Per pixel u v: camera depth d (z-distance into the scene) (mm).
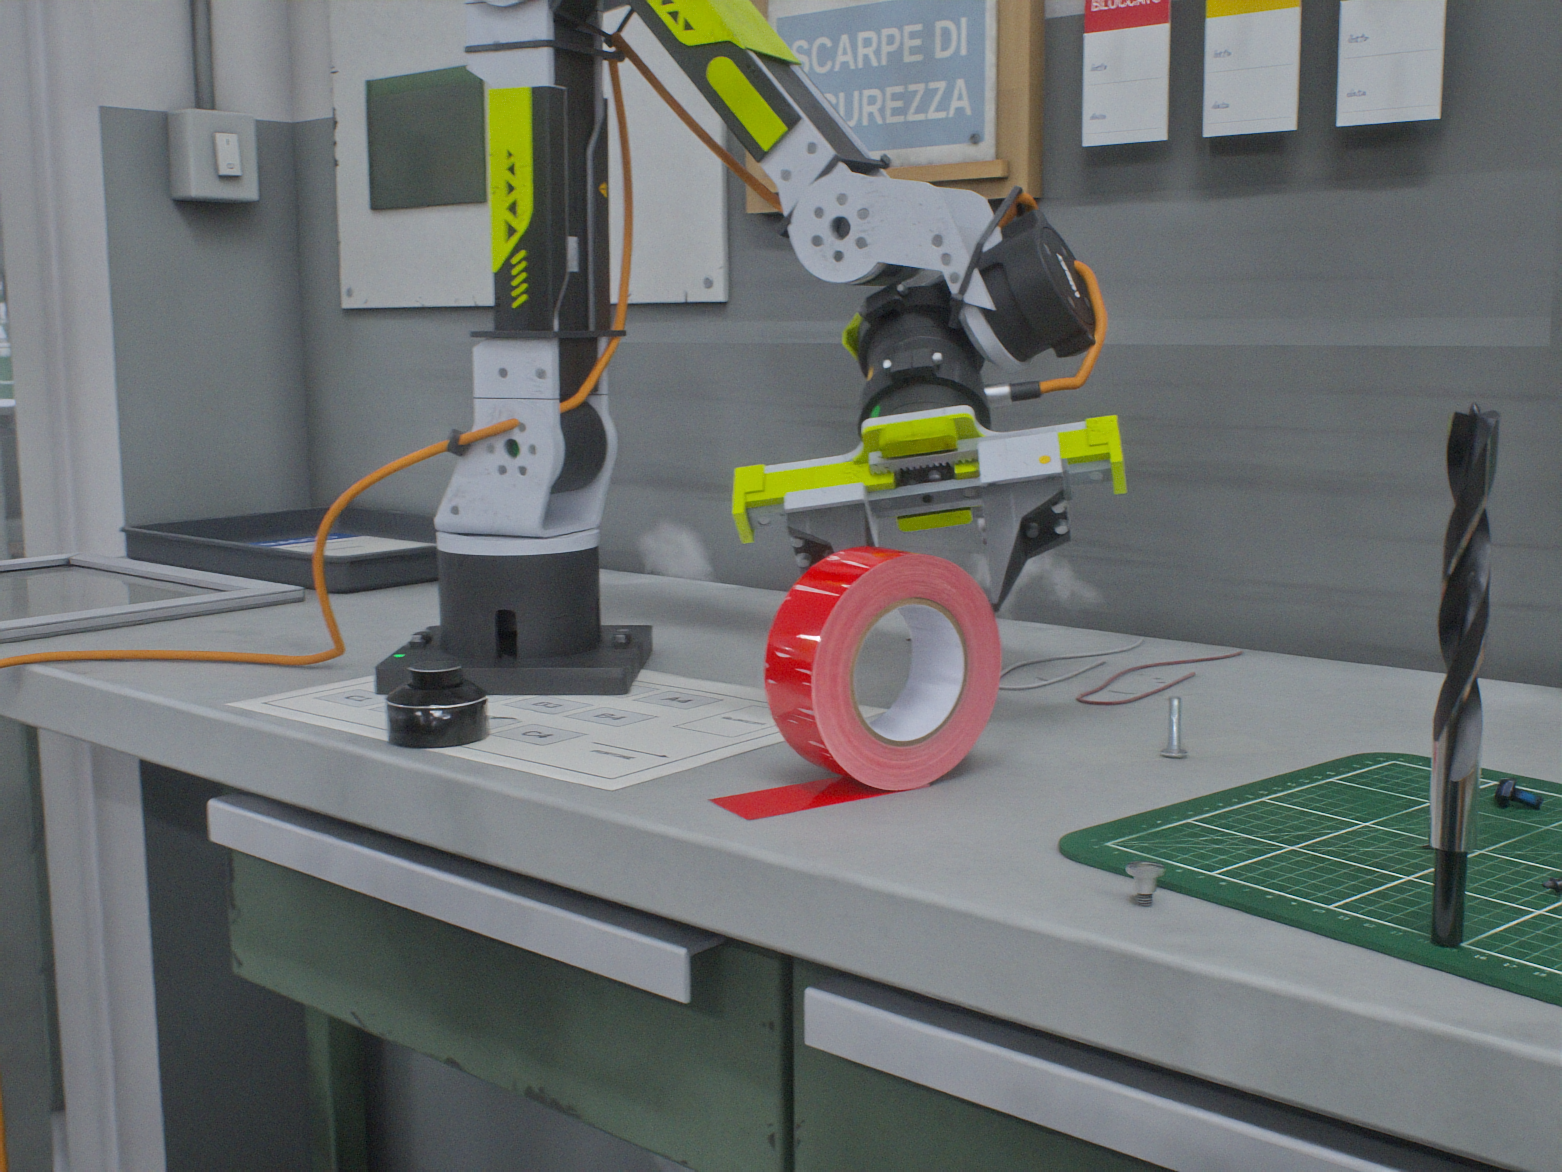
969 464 849
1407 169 1023
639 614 1266
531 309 986
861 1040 679
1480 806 743
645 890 744
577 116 999
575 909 790
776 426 1366
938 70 1205
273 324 1740
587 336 1009
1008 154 1178
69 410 1686
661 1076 796
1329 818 727
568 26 1006
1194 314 1123
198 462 1694
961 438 852
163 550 1530
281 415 1757
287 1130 1841
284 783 917
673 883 732
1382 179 1033
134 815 1695
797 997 735
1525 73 974
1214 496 1129
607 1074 821
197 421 1689
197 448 1692
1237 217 1096
